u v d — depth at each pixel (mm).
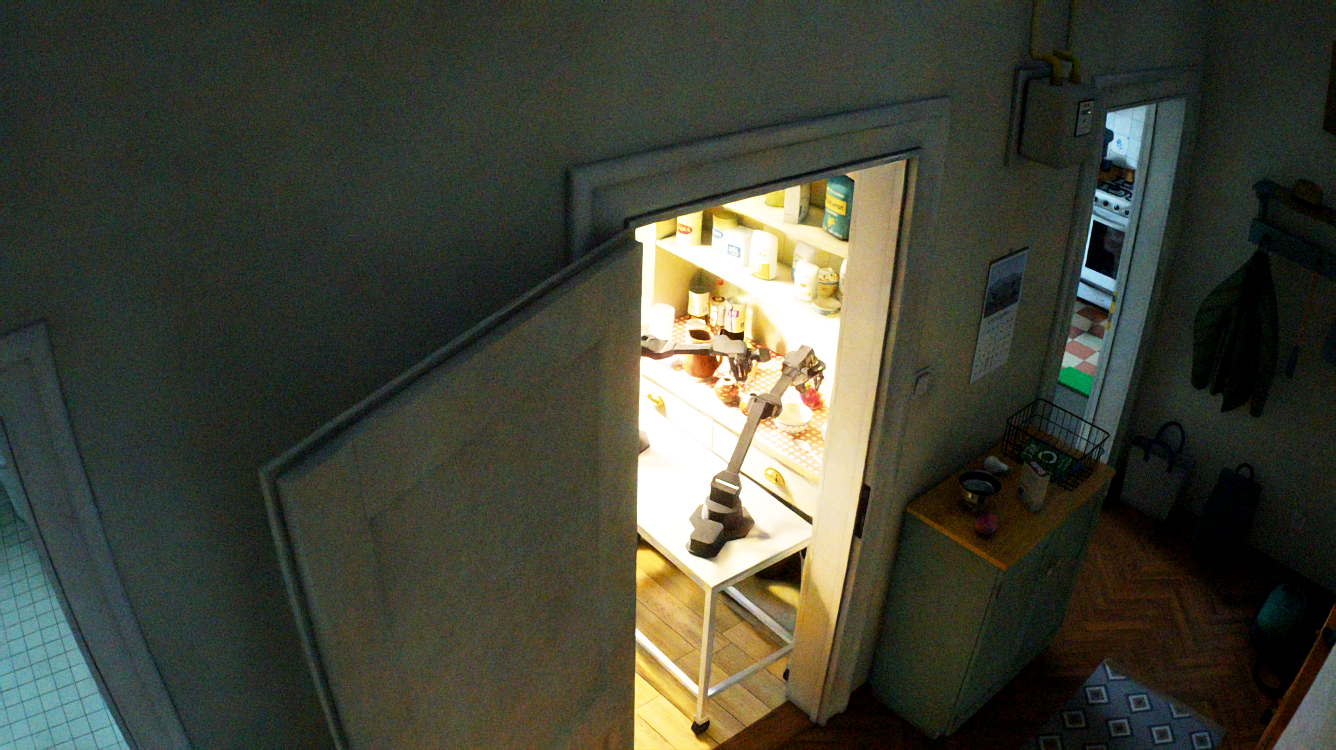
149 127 1222
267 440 1559
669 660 3424
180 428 1435
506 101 1625
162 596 1506
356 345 1614
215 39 1240
